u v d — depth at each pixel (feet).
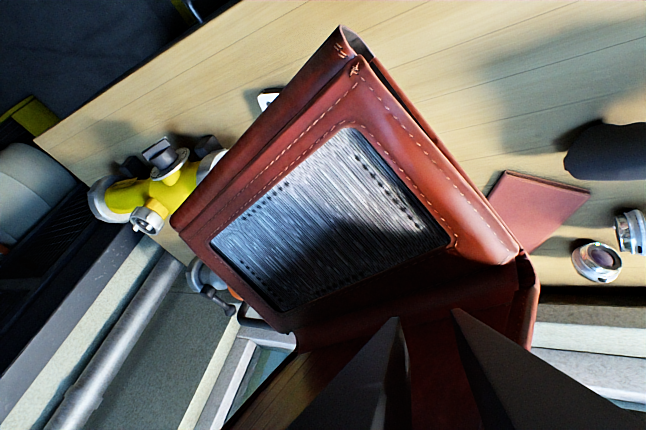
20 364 2.854
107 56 5.500
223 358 2.972
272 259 0.441
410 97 1.268
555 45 0.999
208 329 3.144
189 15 4.490
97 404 2.990
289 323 0.495
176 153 1.711
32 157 7.033
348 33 0.281
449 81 1.177
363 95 0.274
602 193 1.312
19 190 6.727
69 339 3.170
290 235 0.404
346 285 0.410
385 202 0.328
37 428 2.915
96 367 3.051
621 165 0.984
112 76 5.809
